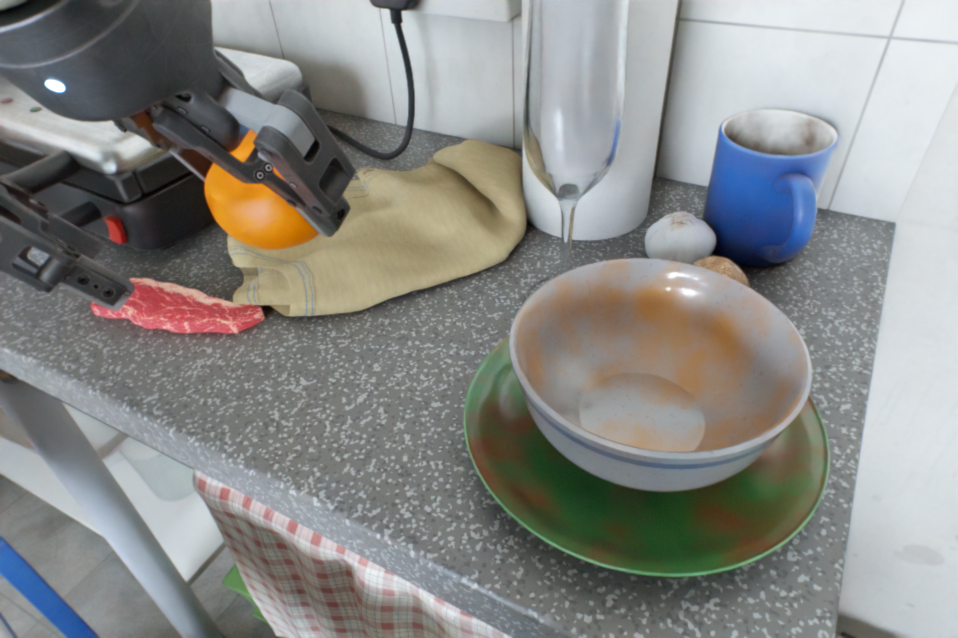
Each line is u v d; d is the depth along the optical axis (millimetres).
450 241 530
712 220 500
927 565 751
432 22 636
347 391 422
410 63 624
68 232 462
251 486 390
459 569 325
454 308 481
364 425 399
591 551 309
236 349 458
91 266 402
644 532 325
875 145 512
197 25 227
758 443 286
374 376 431
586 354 404
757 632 296
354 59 709
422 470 371
